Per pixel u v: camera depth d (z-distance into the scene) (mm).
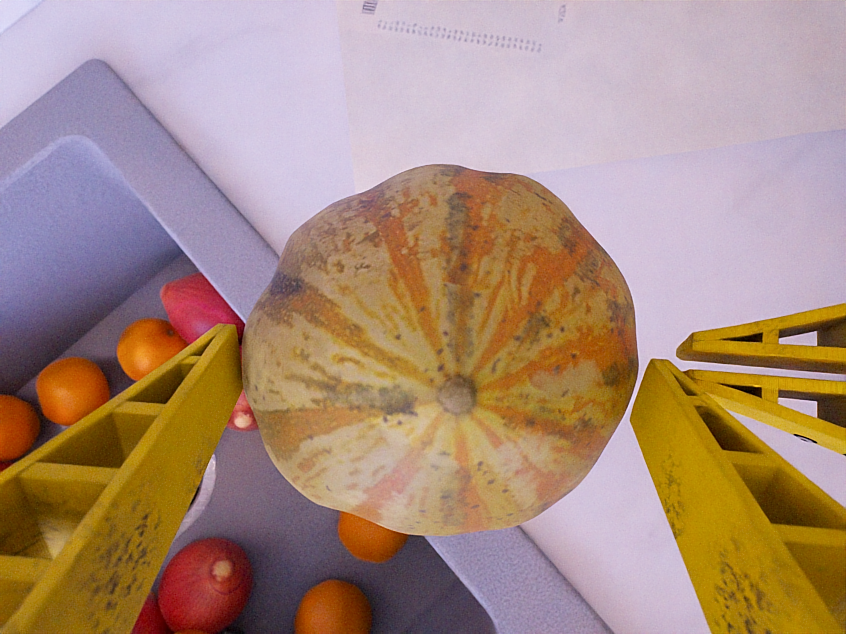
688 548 99
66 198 400
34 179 370
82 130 361
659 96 345
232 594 419
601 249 124
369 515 115
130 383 520
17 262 412
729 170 333
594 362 108
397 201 116
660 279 322
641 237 328
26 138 363
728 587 86
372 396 97
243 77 371
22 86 382
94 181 406
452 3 370
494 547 291
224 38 378
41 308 466
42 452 85
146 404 96
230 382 121
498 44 360
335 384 100
